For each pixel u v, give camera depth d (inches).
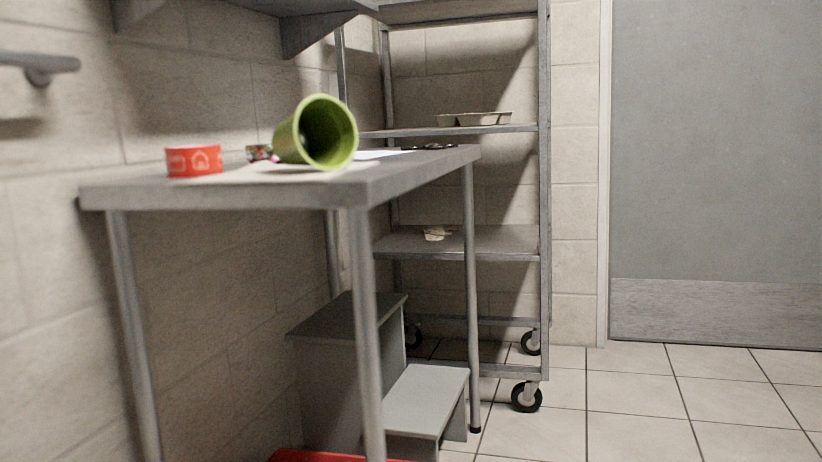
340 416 54.84
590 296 87.45
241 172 37.79
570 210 85.59
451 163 48.14
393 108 85.97
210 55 48.80
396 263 90.20
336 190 30.43
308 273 66.22
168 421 44.07
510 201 87.83
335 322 56.36
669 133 82.66
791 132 78.36
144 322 41.56
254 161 44.13
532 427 67.36
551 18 80.86
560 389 76.19
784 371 77.97
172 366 44.43
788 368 78.77
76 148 35.94
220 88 50.08
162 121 43.21
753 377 76.72
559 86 82.46
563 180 84.99
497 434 66.28
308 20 58.35
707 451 60.94
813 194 79.15
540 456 61.60
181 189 33.18
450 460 61.72
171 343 44.31
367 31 83.82
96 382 37.49
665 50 80.62
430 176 41.60
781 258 81.91
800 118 77.73
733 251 83.50
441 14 75.38
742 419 66.72
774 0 75.81
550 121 80.12
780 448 60.79
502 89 84.77
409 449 53.29
